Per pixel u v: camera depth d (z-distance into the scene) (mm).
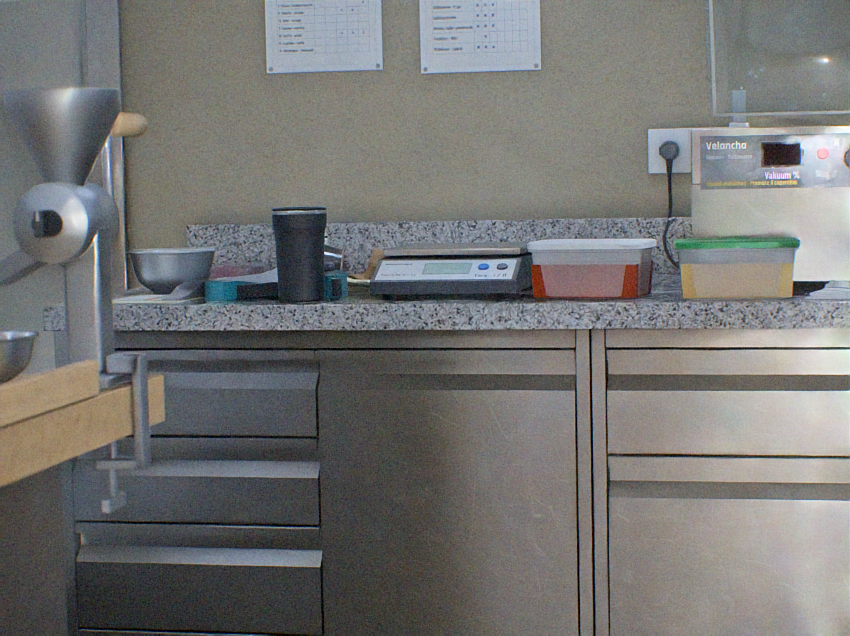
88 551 3117
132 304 3041
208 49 3735
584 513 2926
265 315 2963
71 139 1856
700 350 2868
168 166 3772
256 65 3717
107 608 3103
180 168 3767
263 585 3044
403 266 3037
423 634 2996
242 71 3724
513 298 2987
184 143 3761
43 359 4354
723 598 2892
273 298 3108
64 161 1867
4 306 4363
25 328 4357
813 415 2841
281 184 3727
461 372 2971
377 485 2991
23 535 1878
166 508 3067
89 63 3771
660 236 3538
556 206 3619
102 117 1864
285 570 3034
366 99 3678
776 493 2871
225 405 3032
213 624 3067
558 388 2921
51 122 1843
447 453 2963
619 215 3595
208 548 3081
